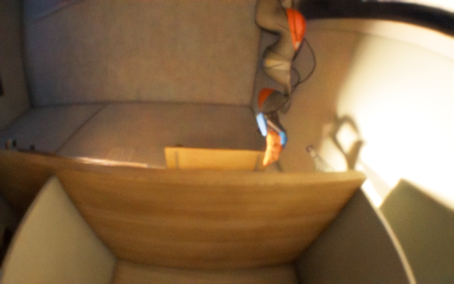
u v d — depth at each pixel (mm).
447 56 121
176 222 408
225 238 461
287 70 714
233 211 387
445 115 170
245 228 434
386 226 261
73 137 1366
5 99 1271
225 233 444
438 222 157
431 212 191
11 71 1272
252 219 410
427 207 209
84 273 352
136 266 593
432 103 212
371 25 374
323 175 368
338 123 652
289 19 573
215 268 621
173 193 347
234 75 2019
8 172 320
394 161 358
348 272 331
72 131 1452
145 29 1652
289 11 563
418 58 230
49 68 1685
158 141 1435
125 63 1847
